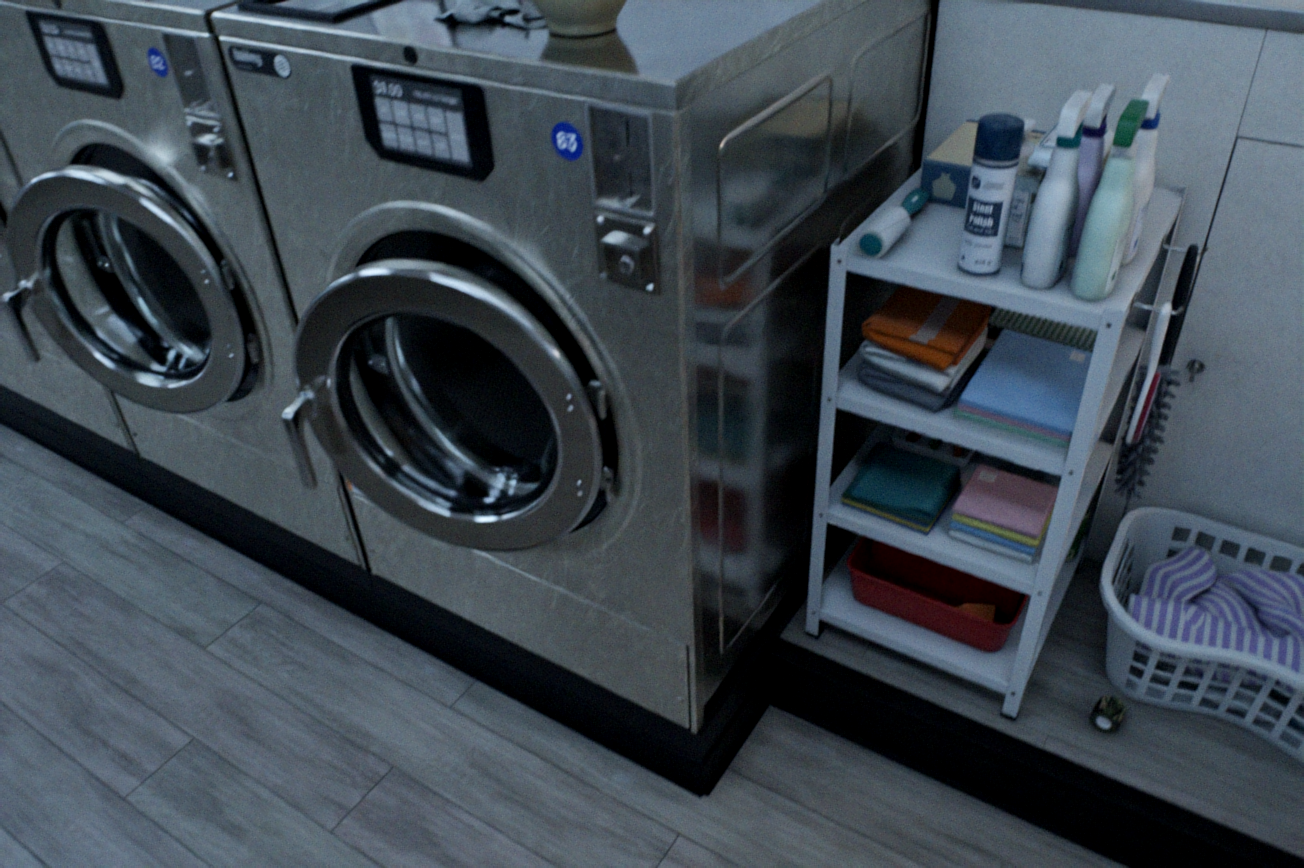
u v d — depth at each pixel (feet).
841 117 5.416
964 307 5.757
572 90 4.202
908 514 6.158
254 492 7.991
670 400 4.860
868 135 5.829
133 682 7.641
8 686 7.652
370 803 6.722
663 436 5.022
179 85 5.695
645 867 6.276
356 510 7.228
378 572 7.533
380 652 7.790
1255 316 6.014
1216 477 6.688
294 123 5.303
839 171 5.616
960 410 5.515
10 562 8.790
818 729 7.049
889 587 6.623
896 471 6.439
